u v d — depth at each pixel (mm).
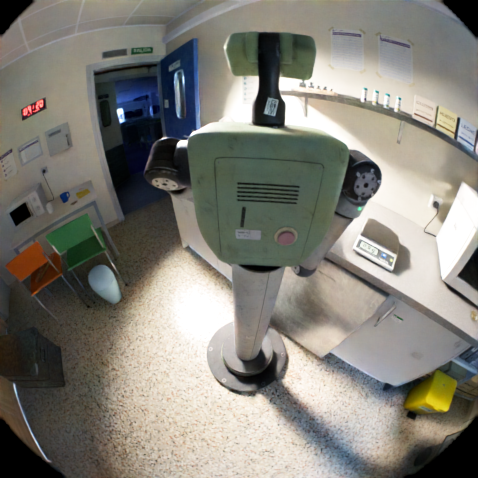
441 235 608
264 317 595
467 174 443
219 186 320
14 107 613
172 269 1738
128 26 1060
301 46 225
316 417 699
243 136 272
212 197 336
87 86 1227
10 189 967
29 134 951
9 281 1114
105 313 1282
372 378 828
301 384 915
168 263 1797
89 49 949
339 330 793
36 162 1165
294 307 983
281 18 727
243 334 699
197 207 355
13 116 659
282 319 1132
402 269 562
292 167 288
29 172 1130
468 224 348
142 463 351
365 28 457
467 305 326
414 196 784
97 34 876
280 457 487
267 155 281
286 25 749
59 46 625
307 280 822
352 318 703
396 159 790
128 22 978
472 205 331
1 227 948
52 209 1230
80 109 1321
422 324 456
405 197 834
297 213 339
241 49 253
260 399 855
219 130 284
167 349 1121
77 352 926
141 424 624
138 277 1636
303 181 300
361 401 709
